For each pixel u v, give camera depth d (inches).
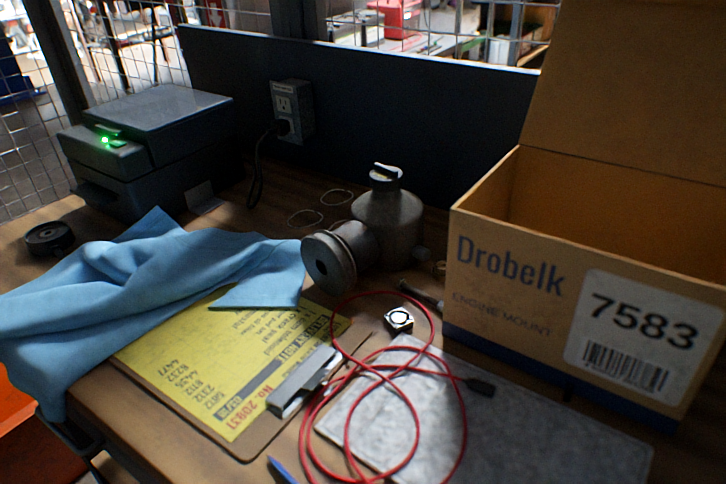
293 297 27.33
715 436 19.84
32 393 24.52
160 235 33.34
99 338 25.25
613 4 23.24
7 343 25.73
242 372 23.33
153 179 33.05
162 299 26.74
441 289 27.92
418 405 21.42
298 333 25.30
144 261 28.93
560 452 19.37
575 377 21.26
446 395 21.79
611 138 23.35
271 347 24.57
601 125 23.57
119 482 44.84
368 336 25.05
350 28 109.42
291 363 23.66
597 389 20.88
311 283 28.81
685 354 17.75
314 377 22.43
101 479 46.36
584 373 20.87
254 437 20.49
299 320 26.08
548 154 24.86
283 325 25.82
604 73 23.47
